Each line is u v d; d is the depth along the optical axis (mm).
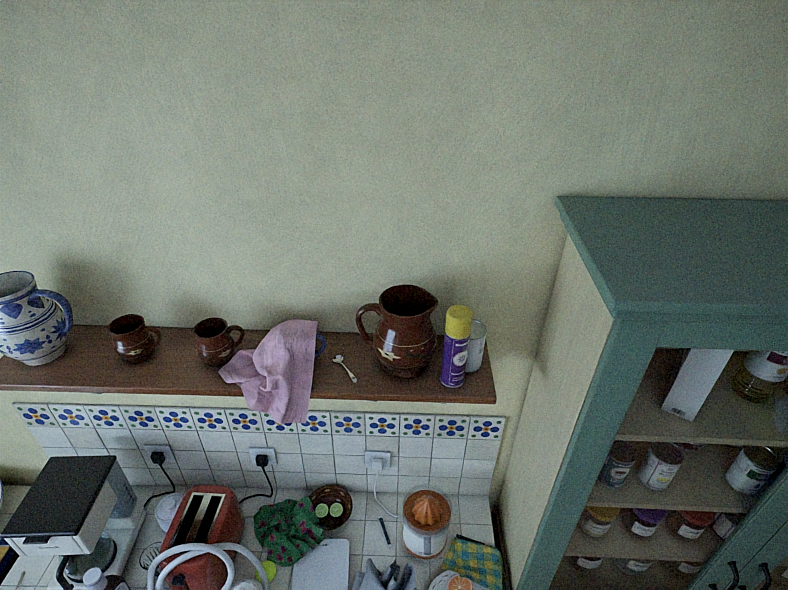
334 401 1476
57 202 1101
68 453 1647
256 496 1724
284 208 1093
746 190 1039
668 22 859
